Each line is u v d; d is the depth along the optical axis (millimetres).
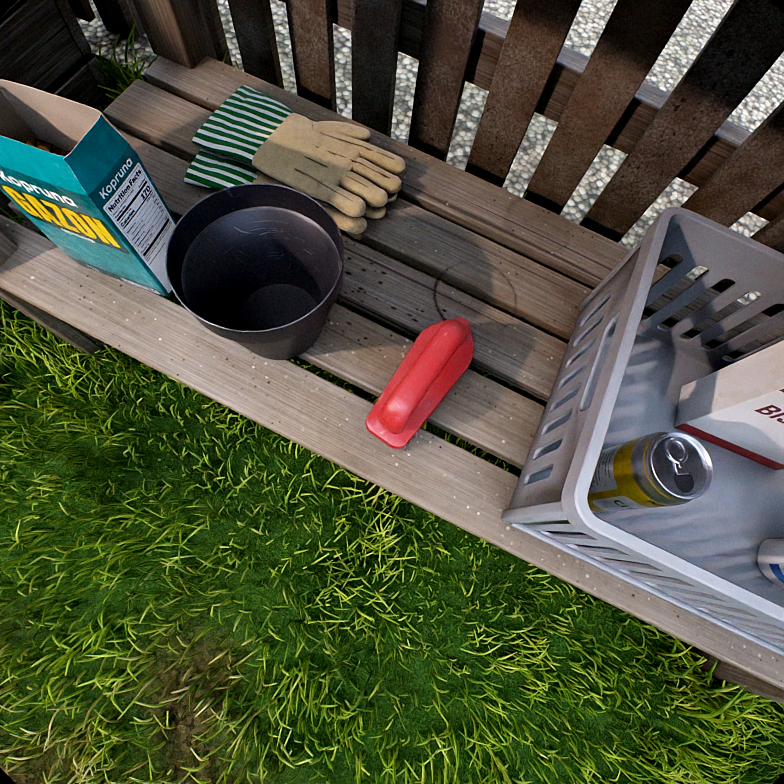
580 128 599
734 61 456
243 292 477
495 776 548
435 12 554
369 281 517
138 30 906
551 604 643
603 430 303
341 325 496
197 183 525
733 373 428
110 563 596
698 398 467
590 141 608
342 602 619
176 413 671
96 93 749
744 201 580
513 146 670
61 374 657
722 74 472
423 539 656
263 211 415
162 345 469
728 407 416
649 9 454
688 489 318
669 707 584
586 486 289
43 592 565
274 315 484
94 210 355
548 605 643
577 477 294
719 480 475
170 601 580
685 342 503
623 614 648
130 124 559
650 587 418
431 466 456
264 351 423
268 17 672
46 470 636
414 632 615
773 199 579
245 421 662
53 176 331
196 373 463
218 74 598
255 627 599
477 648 616
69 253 468
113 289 484
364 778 556
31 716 541
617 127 595
